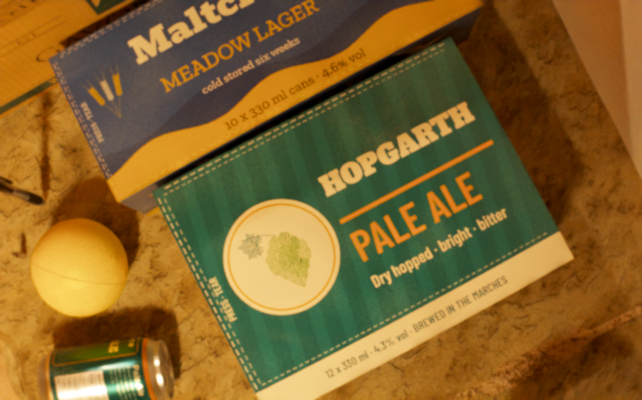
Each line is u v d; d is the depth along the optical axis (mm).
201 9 746
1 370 1277
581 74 860
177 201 726
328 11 744
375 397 825
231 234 722
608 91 830
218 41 743
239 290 716
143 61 742
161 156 731
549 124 853
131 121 735
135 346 778
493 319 833
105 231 789
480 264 716
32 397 832
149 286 841
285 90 736
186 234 723
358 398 826
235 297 716
